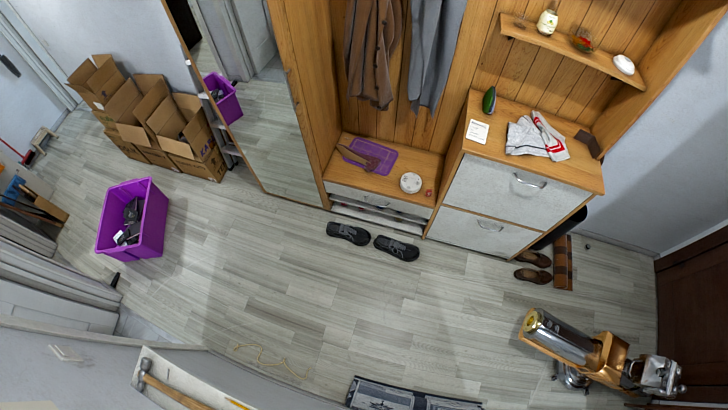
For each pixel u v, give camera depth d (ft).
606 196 4.656
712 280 3.618
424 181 4.903
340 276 5.675
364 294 5.518
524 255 5.764
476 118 3.451
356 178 4.921
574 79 2.966
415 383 4.750
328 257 5.849
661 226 4.662
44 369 1.173
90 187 6.621
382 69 3.333
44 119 7.283
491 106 3.306
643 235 5.181
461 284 5.597
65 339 1.798
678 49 1.681
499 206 4.105
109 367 1.919
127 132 5.374
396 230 6.123
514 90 3.484
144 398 1.791
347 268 5.750
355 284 5.606
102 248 5.000
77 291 3.941
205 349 4.639
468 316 5.304
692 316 3.898
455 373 4.814
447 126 4.505
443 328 5.211
